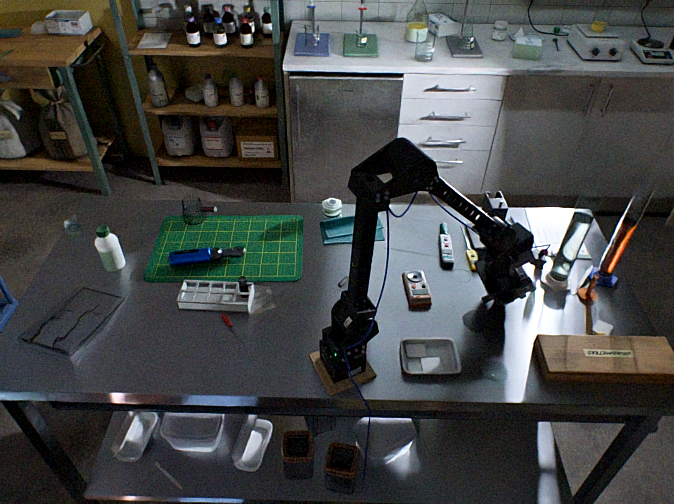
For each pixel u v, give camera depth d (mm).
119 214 1735
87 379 1269
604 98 2620
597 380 1271
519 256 1352
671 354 1291
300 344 1352
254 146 3175
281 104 2937
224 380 1271
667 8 2862
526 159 2863
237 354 1327
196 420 1776
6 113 3033
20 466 1982
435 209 1772
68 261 1569
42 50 2724
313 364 1300
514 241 1282
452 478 1741
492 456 1798
